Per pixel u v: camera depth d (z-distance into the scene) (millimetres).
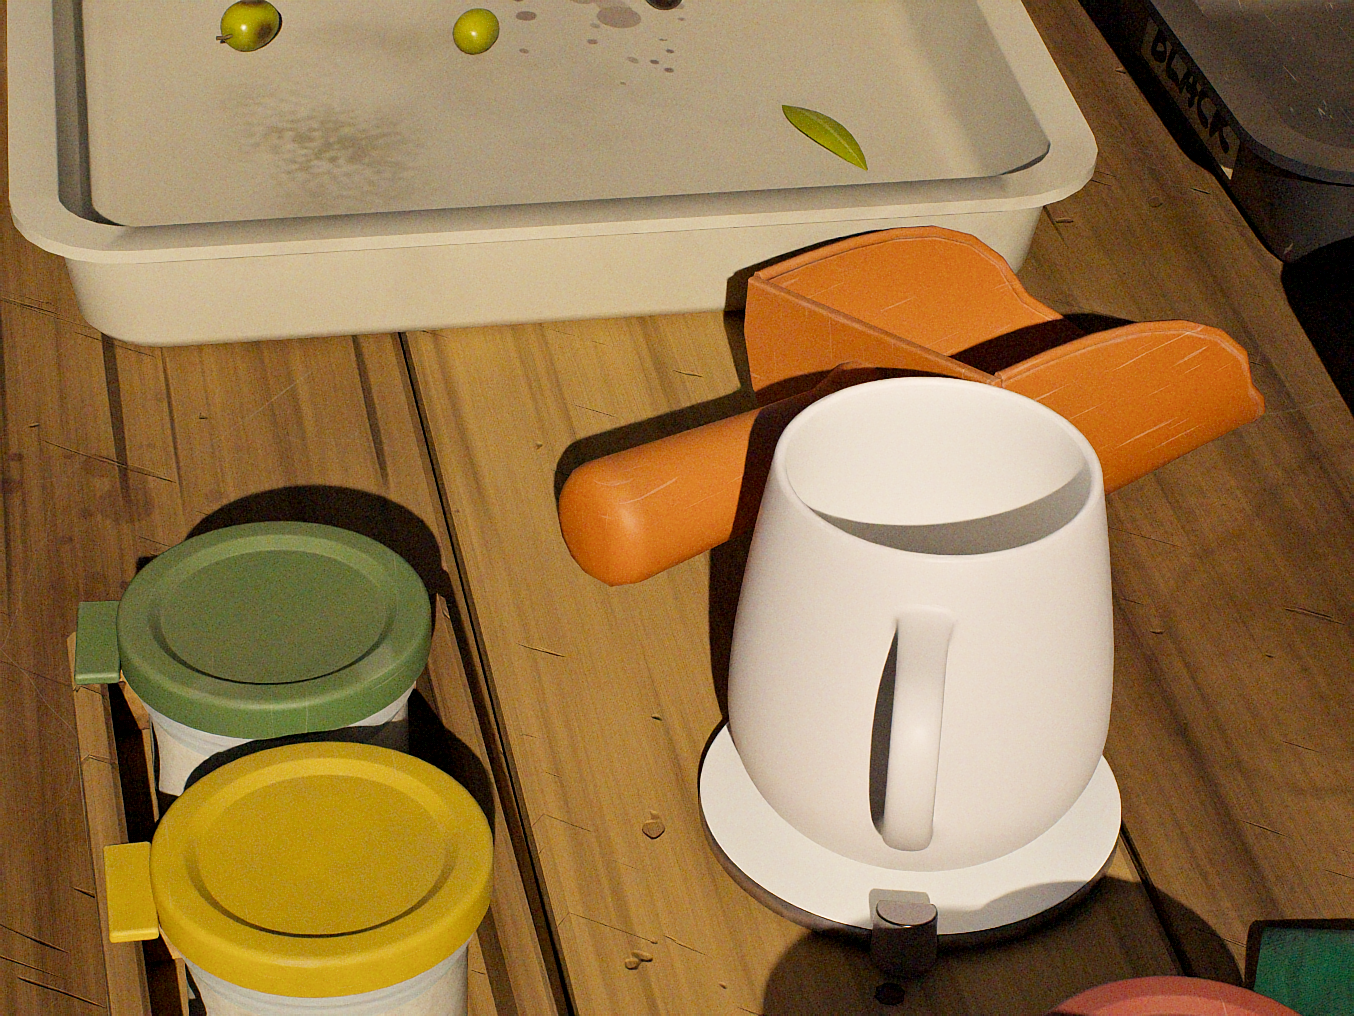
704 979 766
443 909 679
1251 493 928
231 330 968
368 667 743
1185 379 875
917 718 711
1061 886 785
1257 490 929
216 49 1116
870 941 775
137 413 946
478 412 952
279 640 753
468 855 693
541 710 843
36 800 810
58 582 881
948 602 732
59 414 945
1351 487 932
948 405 789
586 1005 759
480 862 691
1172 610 883
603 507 817
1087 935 781
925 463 803
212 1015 694
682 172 1057
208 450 932
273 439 937
